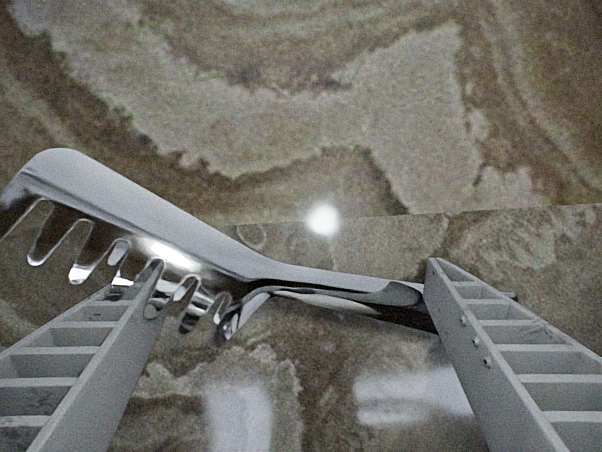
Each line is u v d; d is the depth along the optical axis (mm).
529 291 206
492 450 107
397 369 205
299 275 150
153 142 210
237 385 205
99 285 207
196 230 138
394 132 210
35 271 207
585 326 206
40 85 211
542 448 86
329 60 211
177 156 210
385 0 212
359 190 209
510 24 212
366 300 158
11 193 120
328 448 204
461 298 132
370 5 212
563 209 208
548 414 89
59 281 207
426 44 212
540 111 210
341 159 210
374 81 211
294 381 205
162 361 206
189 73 211
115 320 130
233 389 205
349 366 205
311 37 212
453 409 204
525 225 207
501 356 106
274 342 206
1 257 208
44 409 99
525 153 210
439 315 147
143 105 211
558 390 99
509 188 209
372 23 212
